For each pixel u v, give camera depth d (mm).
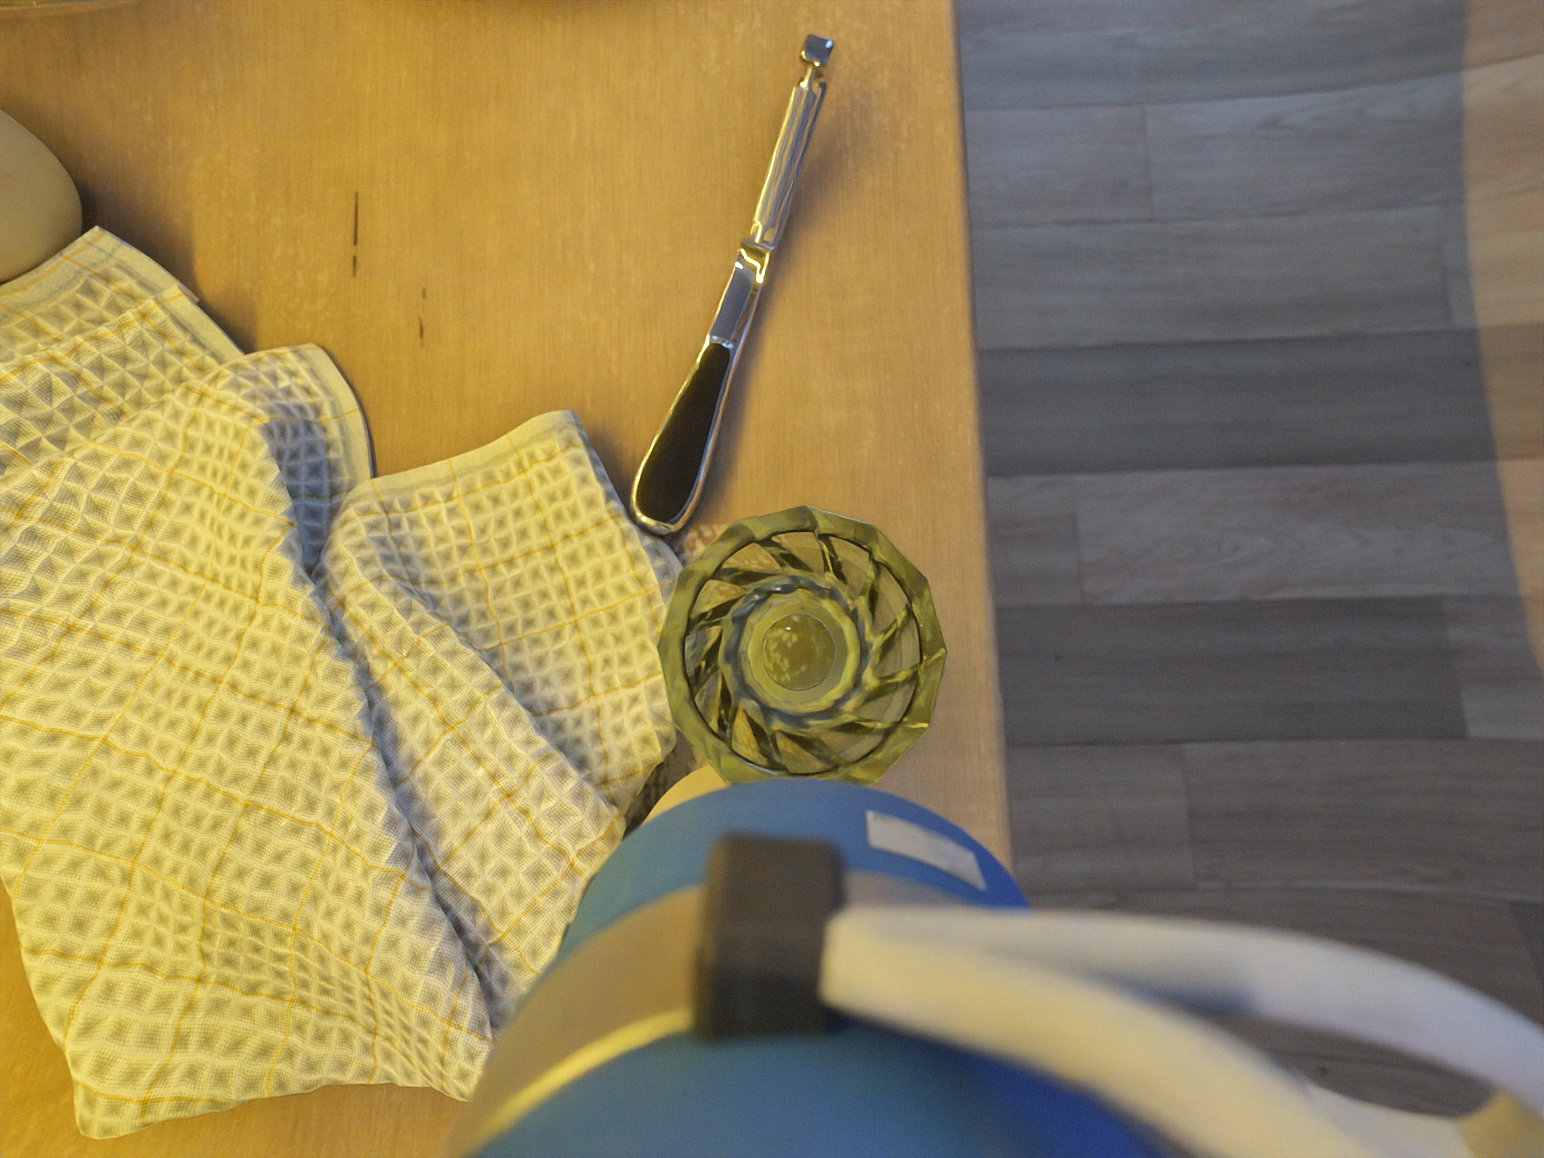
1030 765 1204
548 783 286
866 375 349
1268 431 1274
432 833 287
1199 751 1208
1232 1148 51
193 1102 289
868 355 350
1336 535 1253
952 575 337
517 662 325
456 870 284
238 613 302
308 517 334
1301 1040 1157
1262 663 1226
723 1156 57
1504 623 1236
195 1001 292
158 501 321
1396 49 1359
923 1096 61
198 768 290
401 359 349
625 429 345
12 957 317
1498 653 1230
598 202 359
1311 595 1240
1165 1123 53
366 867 271
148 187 358
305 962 281
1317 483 1264
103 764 299
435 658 299
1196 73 1357
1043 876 1183
